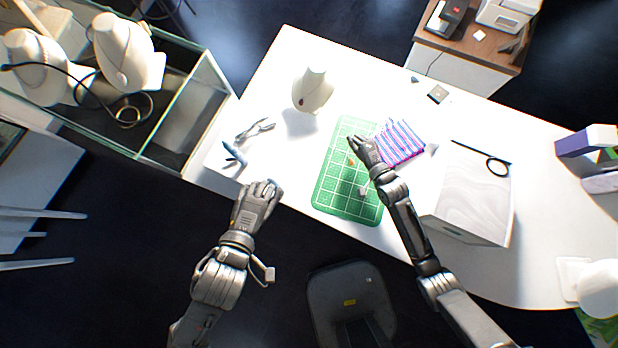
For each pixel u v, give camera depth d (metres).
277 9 2.089
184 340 0.452
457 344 1.476
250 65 1.972
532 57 1.898
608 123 1.756
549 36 1.935
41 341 1.562
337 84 0.893
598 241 0.740
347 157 0.825
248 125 0.868
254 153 0.843
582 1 1.999
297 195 0.805
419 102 0.865
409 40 1.973
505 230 0.614
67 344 1.552
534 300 0.710
